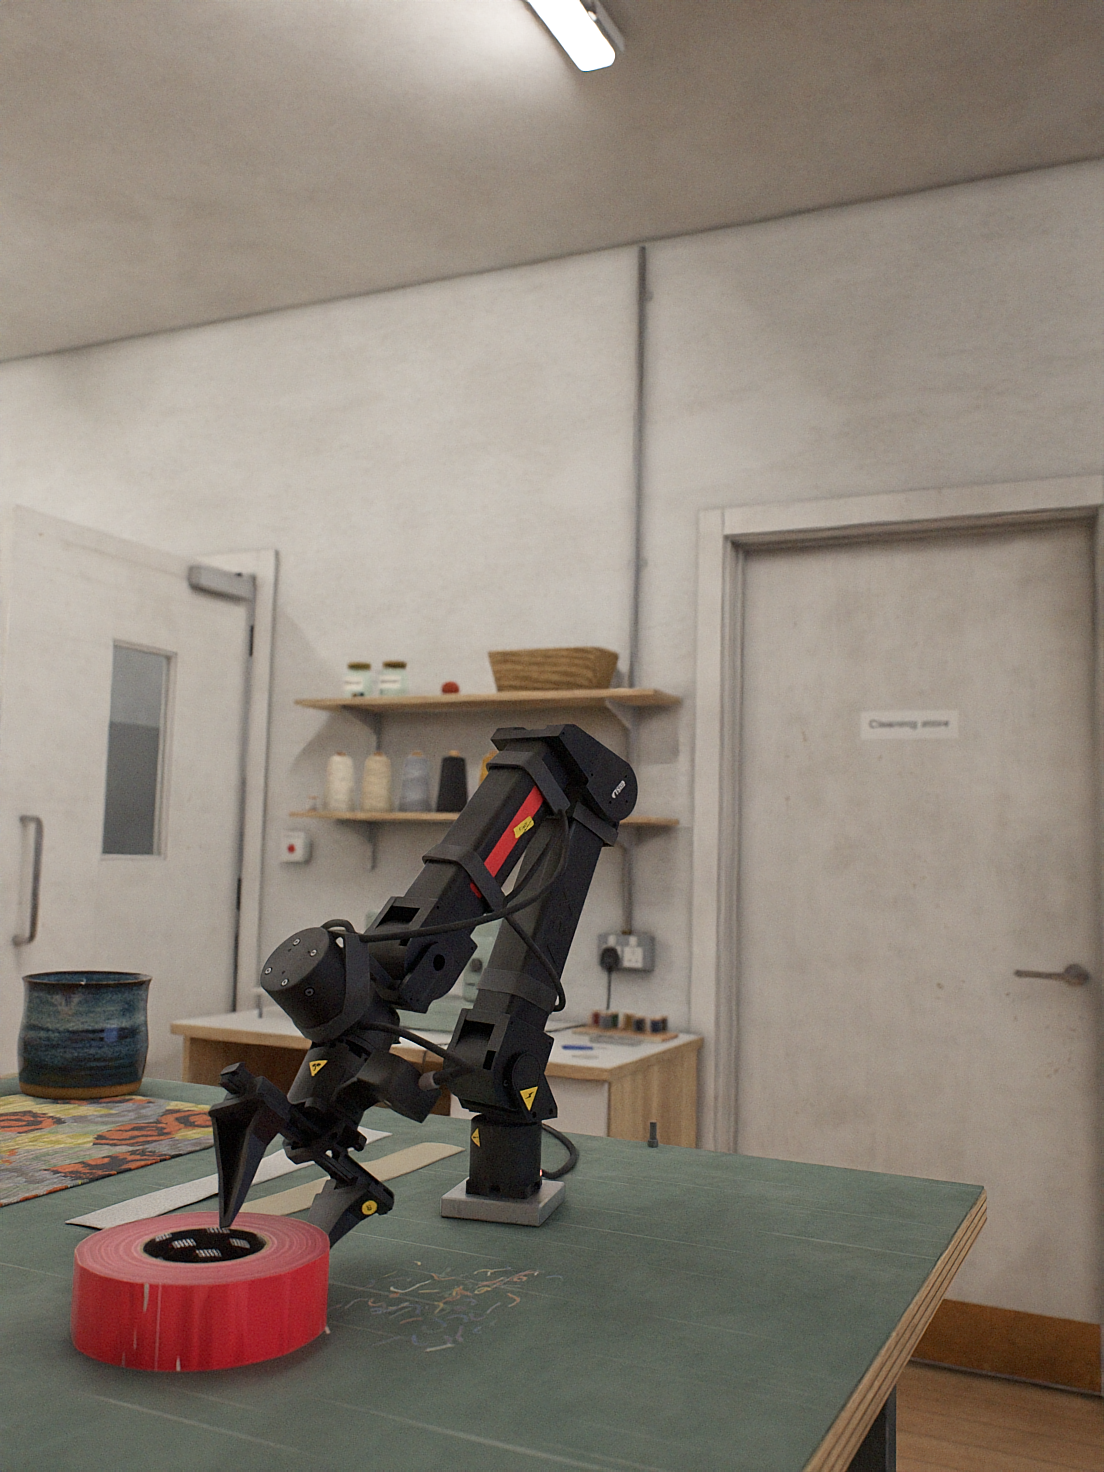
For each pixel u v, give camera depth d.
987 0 2.620
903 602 3.389
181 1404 0.721
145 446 4.440
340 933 0.993
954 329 3.303
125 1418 0.702
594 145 3.198
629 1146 1.390
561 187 3.404
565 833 1.108
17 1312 0.854
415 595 3.919
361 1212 0.946
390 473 3.999
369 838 3.885
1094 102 2.959
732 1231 1.085
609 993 3.471
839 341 3.429
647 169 3.303
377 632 3.965
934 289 3.335
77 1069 1.539
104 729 3.593
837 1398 0.754
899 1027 3.293
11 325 4.425
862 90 2.938
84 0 2.699
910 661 3.367
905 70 2.859
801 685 3.484
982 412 3.254
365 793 3.745
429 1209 1.125
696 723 3.482
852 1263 1.008
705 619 3.499
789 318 3.494
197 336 4.386
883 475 3.346
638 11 2.685
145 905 3.724
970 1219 1.170
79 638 3.517
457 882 1.074
